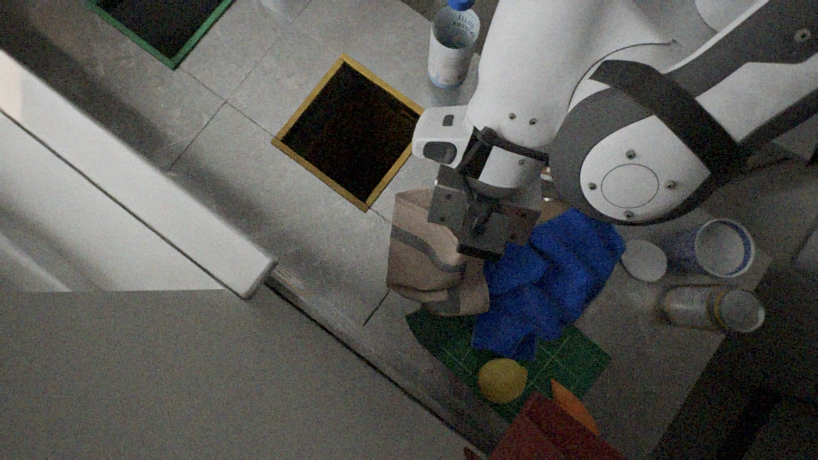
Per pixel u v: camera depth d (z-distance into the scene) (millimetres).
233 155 687
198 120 694
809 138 704
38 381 154
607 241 664
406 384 516
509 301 646
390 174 678
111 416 162
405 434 380
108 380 179
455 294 621
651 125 241
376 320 654
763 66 214
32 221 416
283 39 713
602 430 634
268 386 279
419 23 717
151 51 704
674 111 233
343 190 675
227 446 194
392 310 656
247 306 406
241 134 691
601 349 646
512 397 588
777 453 1307
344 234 671
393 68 707
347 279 662
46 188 420
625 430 634
